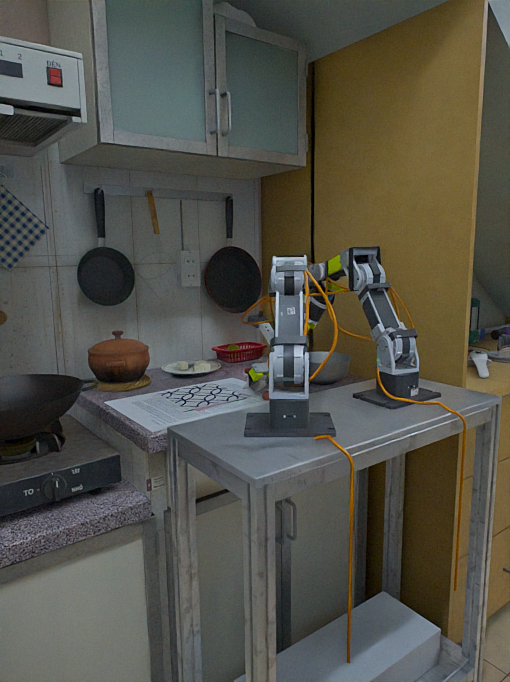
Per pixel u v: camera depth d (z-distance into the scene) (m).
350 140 1.559
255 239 1.952
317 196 1.700
